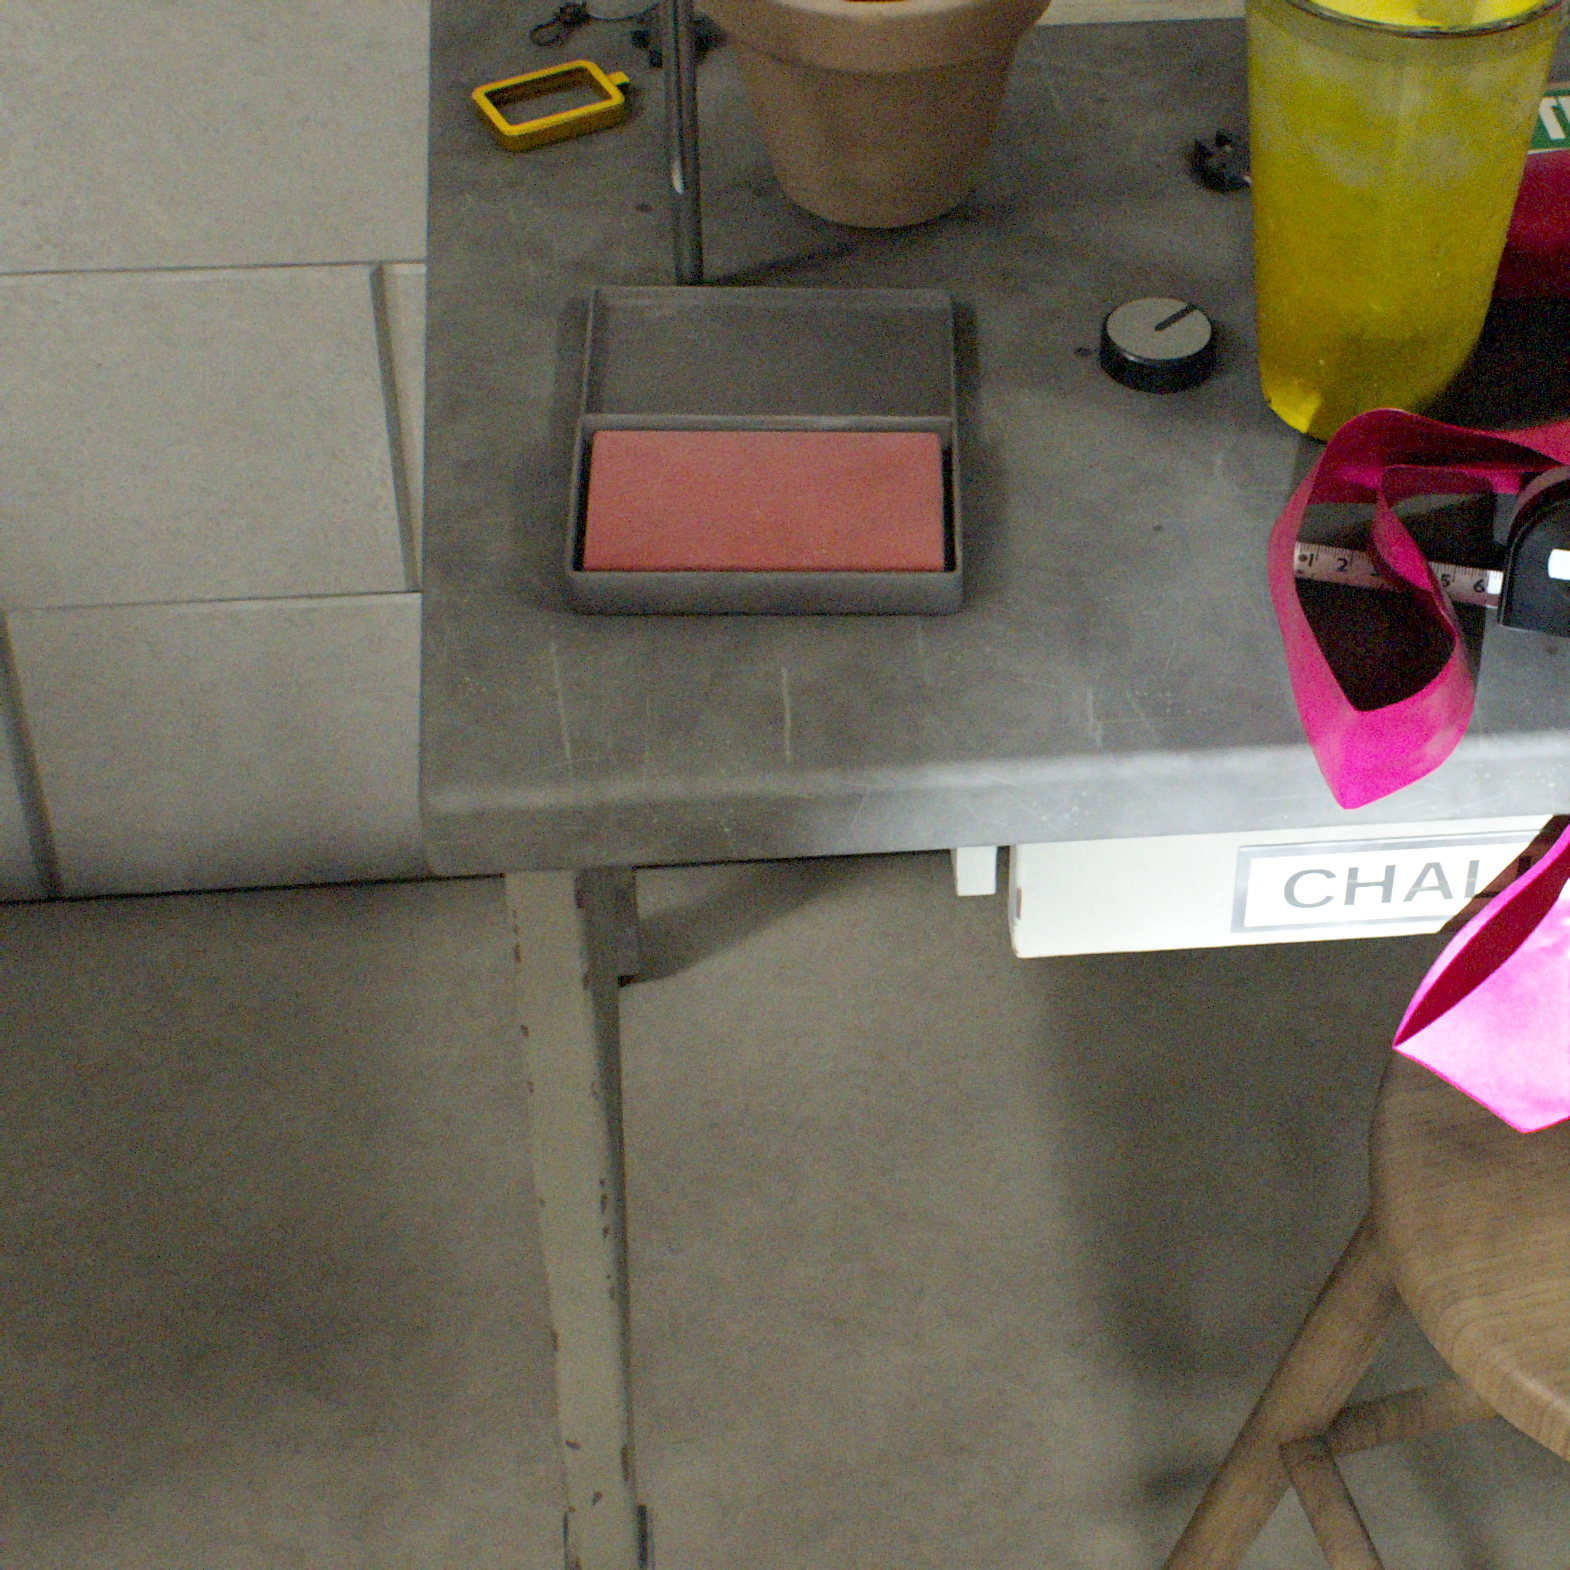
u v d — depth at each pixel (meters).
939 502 1.086
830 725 1.035
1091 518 1.107
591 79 1.241
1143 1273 1.867
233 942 1.980
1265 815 1.054
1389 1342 1.848
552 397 1.128
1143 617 1.077
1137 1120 1.939
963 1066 1.957
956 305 1.176
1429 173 1.055
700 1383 1.799
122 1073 1.910
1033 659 1.061
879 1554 1.737
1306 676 1.028
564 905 1.094
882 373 1.144
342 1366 1.790
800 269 1.183
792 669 1.050
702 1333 1.820
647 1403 1.788
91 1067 1.911
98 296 1.732
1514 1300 1.303
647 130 1.231
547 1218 1.190
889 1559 1.735
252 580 1.862
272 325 1.758
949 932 2.025
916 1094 1.940
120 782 1.940
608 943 1.412
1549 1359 1.285
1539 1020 1.068
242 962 1.970
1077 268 1.195
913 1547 1.741
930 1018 1.979
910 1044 1.965
